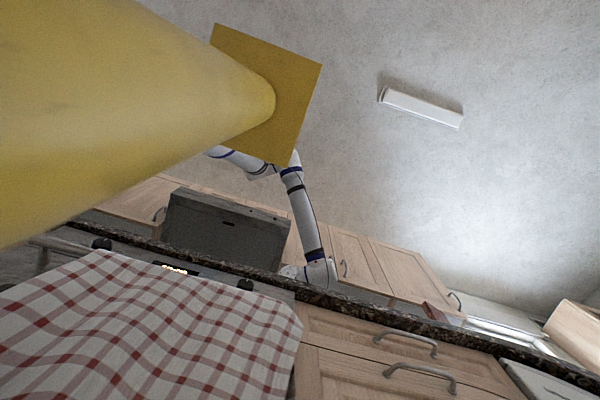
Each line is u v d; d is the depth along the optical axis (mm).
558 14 2084
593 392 898
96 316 471
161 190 1836
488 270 2638
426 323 846
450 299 1723
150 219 1481
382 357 719
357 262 1780
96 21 92
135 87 107
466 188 2425
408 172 2387
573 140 2318
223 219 1512
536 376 819
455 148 2334
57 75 73
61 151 77
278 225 1524
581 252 2588
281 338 538
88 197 103
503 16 2074
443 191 2432
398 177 2398
